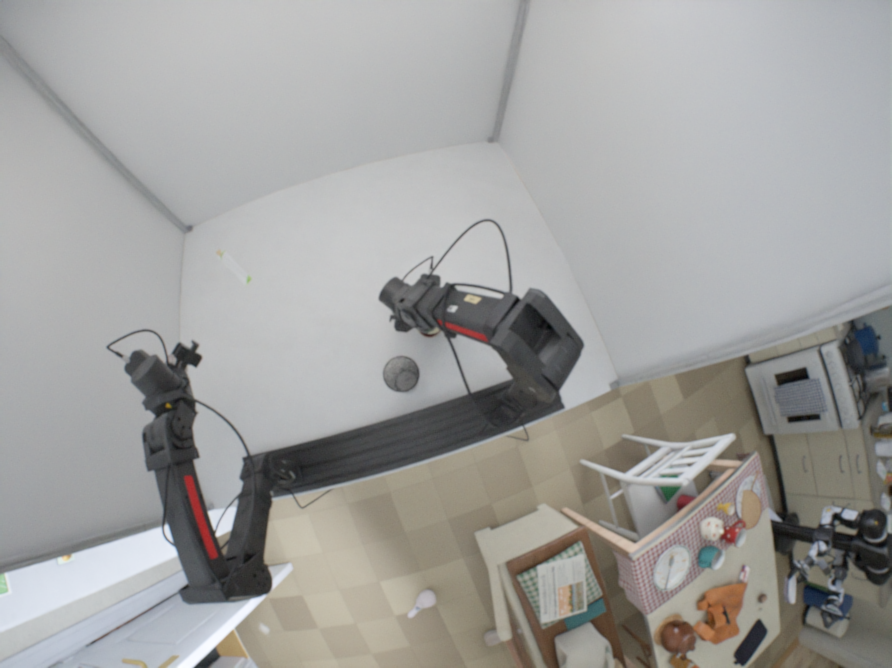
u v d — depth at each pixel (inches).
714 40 8.82
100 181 17.76
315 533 54.18
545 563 38.46
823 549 19.12
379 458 26.08
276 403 28.47
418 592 51.31
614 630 34.49
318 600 48.93
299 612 47.34
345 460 25.83
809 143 6.99
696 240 16.76
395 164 38.46
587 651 28.88
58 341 12.56
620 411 65.16
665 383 67.60
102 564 14.62
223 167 28.96
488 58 27.40
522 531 48.92
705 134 12.80
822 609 15.56
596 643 29.83
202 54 16.05
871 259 5.72
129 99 15.29
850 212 6.19
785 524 32.29
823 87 5.07
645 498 42.68
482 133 39.19
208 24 13.89
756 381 63.32
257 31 16.76
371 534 55.08
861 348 34.78
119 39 10.26
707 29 8.76
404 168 38.26
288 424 27.92
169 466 11.10
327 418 28.38
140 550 20.40
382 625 48.02
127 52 11.62
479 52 26.41
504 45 25.95
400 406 29.14
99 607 18.73
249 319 31.00
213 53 16.55
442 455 27.90
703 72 10.67
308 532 54.11
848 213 6.31
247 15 14.94
